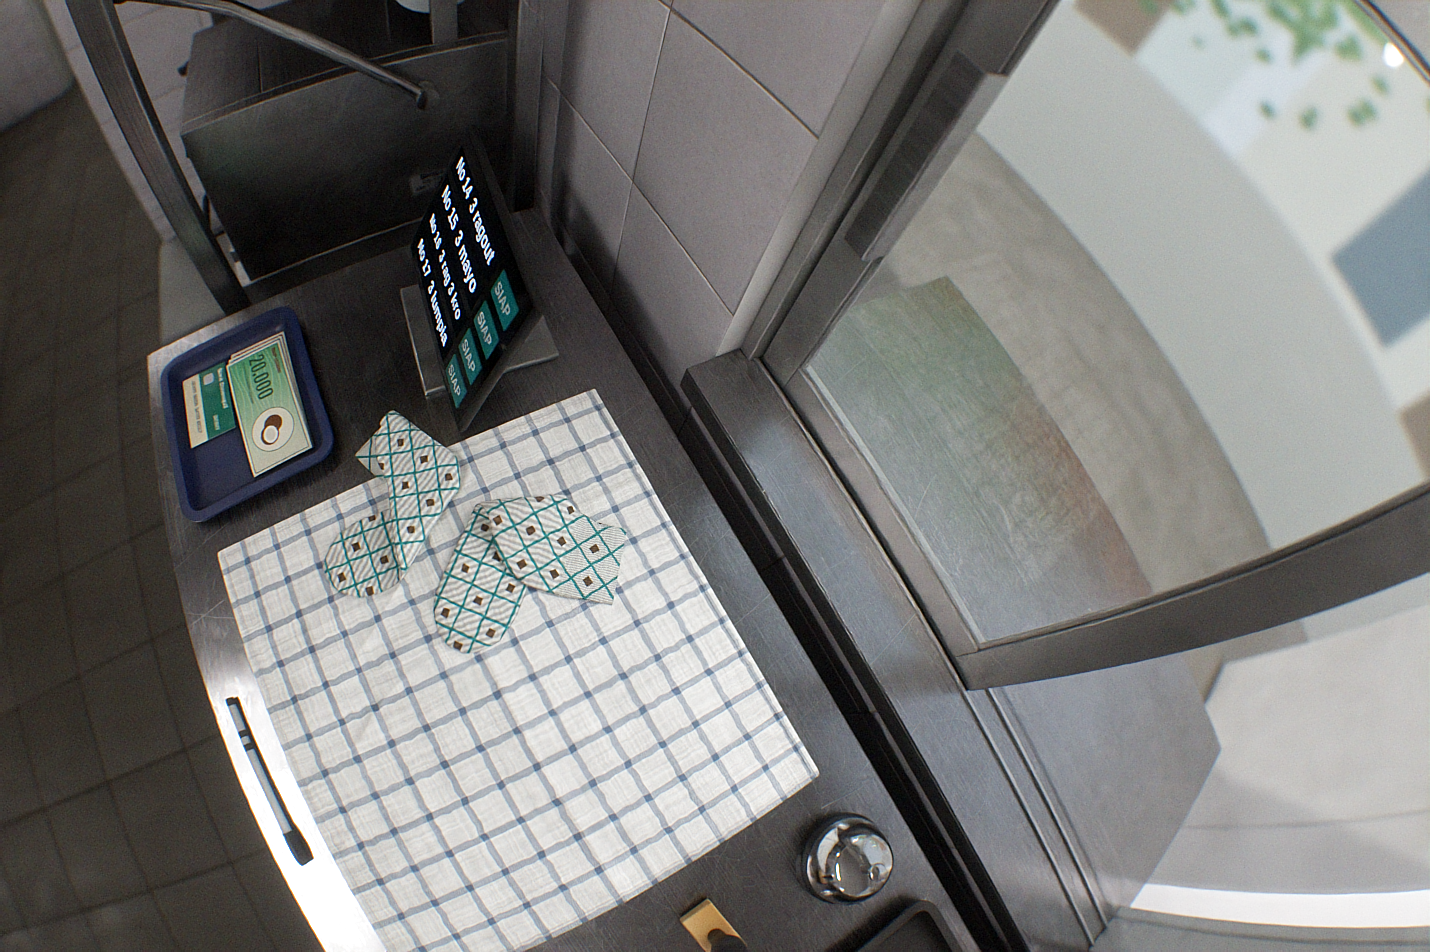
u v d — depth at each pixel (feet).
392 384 1.715
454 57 1.666
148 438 4.131
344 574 1.434
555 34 1.848
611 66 1.637
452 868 1.198
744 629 1.638
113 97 0.873
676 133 1.519
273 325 1.677
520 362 1.812
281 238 1.896
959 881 1.710
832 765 1.517
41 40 4.534
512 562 1.535
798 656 1.636
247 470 1.488
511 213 2.267
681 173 1.590
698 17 1.204
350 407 1.653
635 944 1.207
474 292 1.530
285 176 1.679
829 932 1.298
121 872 2.589
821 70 0.996
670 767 1.432
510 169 2.060
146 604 3.590
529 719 1.407
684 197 1.633
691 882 1.309
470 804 1.282
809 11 0.936
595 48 1.665
